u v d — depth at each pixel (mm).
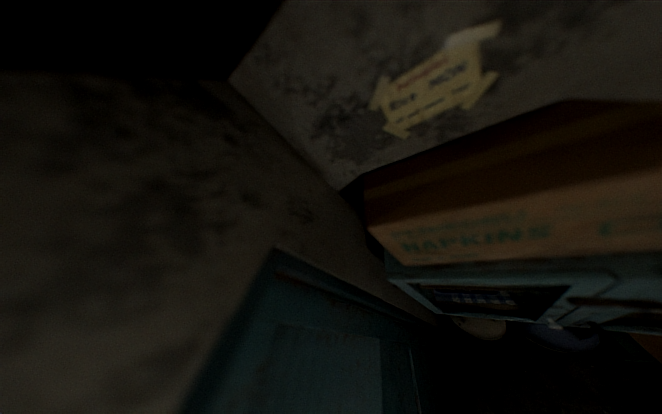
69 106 142
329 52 263
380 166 426
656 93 245
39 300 101
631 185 148
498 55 238
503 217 203
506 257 283
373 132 357
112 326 118
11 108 119
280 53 274
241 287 196
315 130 373
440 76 265
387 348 528
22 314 96
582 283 238
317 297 369
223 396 191
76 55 141
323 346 334
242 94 335
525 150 222
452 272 322
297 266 278
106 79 169
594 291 255
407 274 360
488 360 1124
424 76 268
